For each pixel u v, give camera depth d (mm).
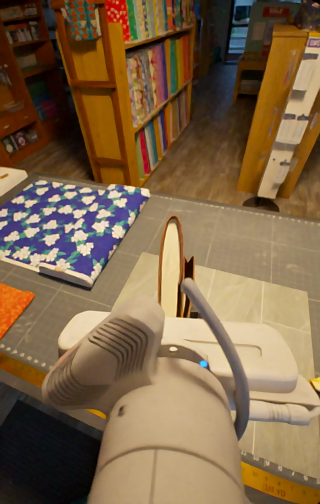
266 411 142
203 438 97
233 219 984
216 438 101
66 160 3514
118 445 99
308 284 746
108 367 121
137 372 121
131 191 1073
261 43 4724
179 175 3042
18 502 1040
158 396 113
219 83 6451
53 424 1259
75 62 1945
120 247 900
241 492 90
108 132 2315
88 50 1846
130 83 2118
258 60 4435
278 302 703
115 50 1783
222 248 872
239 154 3385
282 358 170
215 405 116
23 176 1319
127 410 112
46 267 781
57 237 956
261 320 667
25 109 3451
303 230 919
